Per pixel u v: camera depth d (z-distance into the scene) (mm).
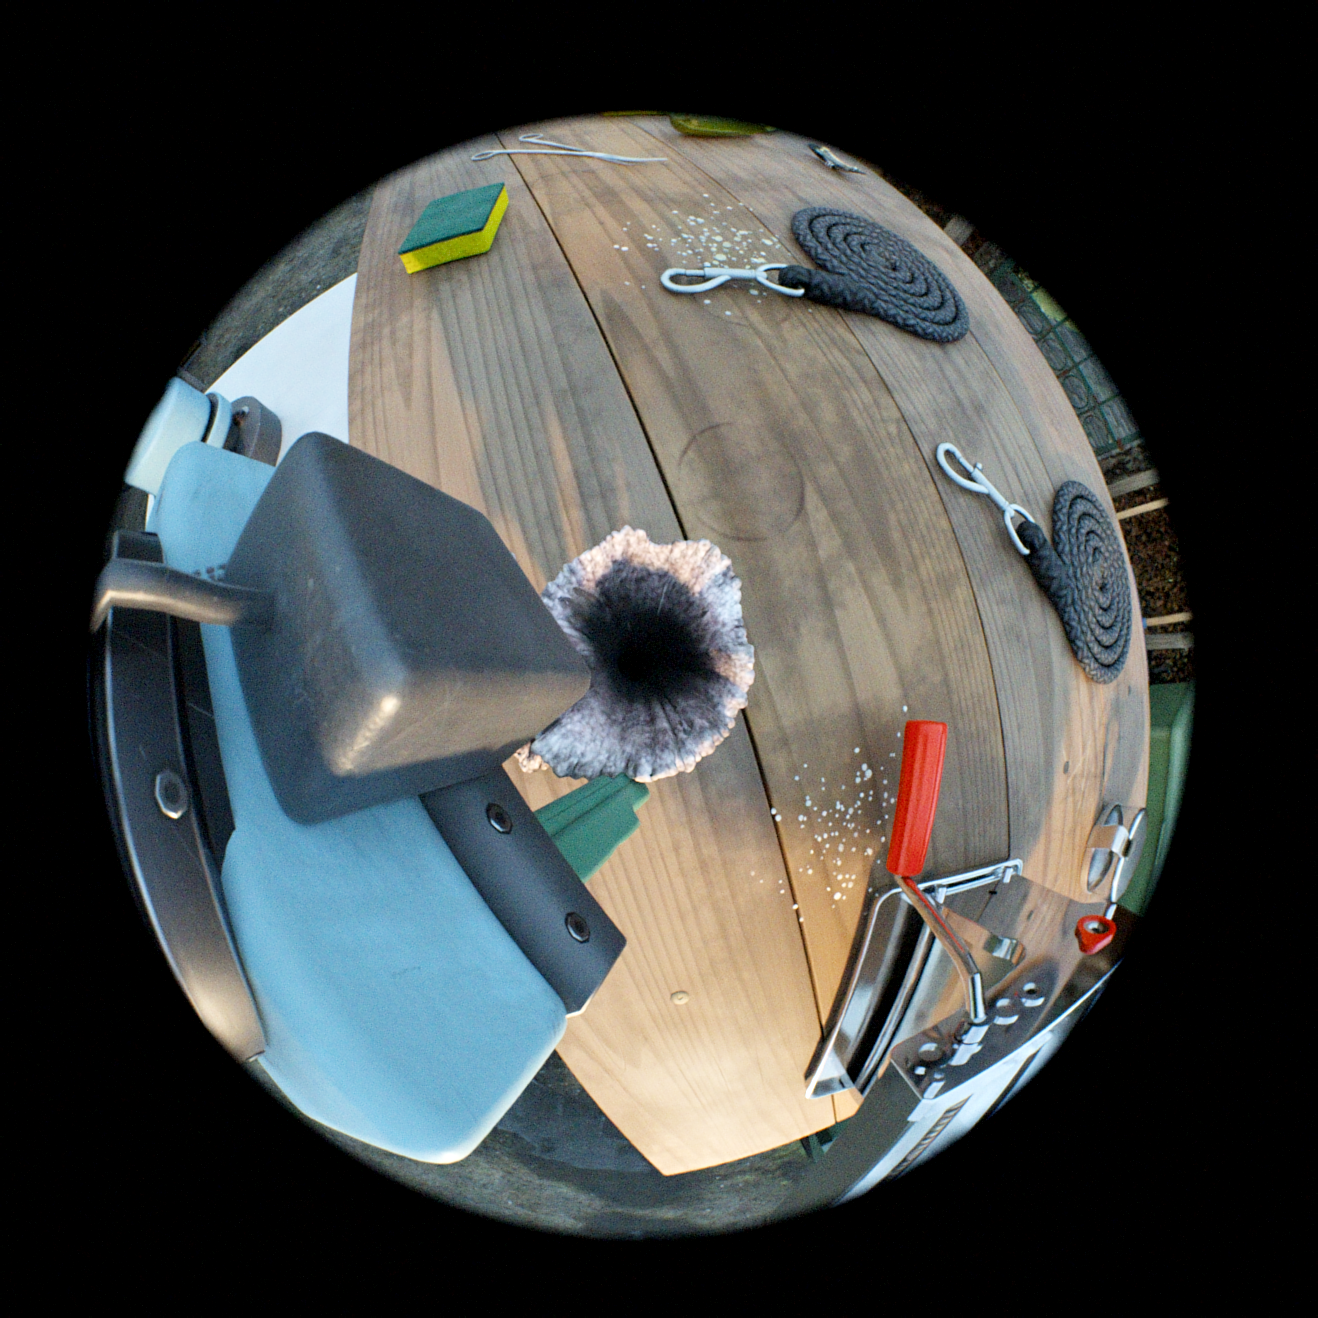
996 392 242
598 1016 223
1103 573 236
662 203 226
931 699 234
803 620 229
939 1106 63
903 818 202
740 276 216
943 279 226
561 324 222
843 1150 84
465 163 214
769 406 229
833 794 230
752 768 227
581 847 87
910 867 195
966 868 236
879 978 230
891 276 222
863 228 224
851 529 231
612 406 224
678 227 227
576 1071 221
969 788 236
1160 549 786
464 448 219
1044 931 134
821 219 217
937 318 222
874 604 232
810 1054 231
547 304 221
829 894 230
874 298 213
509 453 221
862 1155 73
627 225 224
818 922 230
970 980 102
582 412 223
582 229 222
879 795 232
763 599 228
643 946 224
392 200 210
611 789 119
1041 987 92
